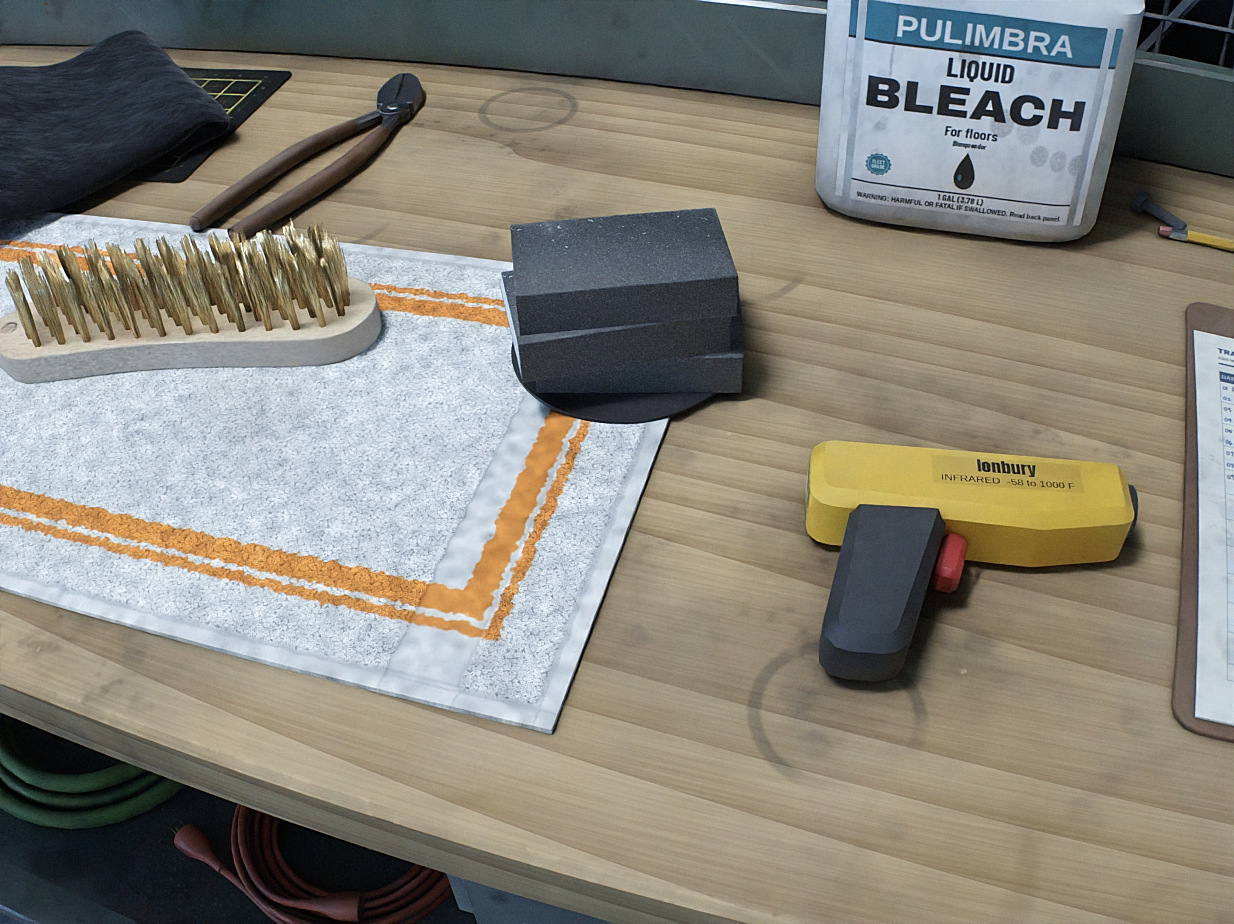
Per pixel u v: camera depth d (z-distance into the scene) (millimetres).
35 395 638
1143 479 562
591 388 612
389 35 917
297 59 952
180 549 548
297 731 477
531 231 594
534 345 568
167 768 496
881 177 698
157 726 479
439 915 1122
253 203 782
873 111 669
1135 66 740
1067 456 576
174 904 1130
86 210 793
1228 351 624
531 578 529
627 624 512
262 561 541
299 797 464
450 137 834
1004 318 658
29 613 526
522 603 518
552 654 498
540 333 571
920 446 585
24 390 642
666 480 575
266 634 510
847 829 436
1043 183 672
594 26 857
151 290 617
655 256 573
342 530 554
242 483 580
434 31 902
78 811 1189
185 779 498
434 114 861
